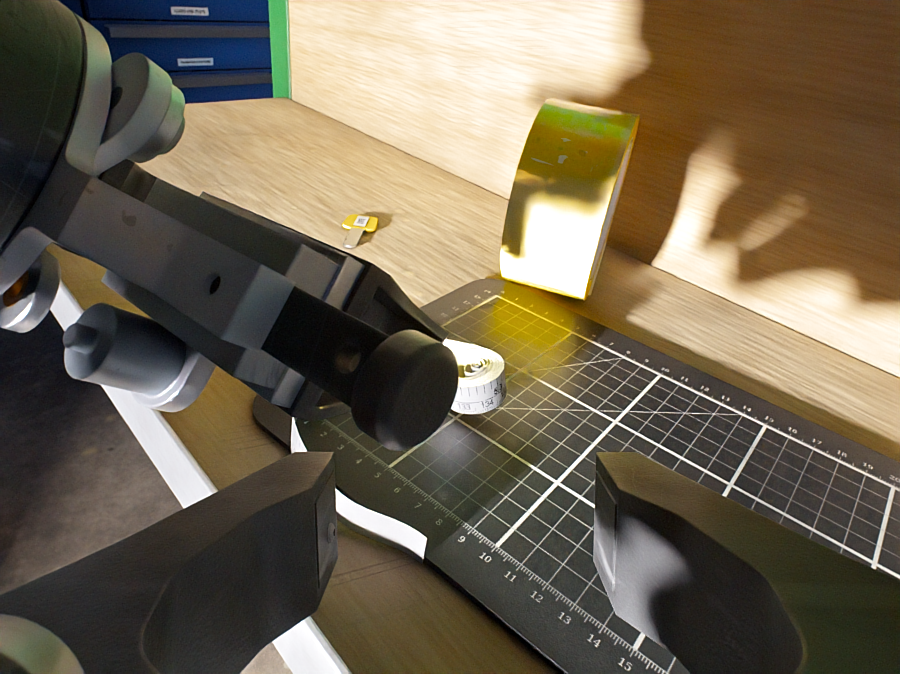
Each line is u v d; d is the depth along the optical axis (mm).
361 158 534
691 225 383
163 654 79
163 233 80
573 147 295
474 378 242
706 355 321
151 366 93
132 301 95
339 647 171
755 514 100
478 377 242
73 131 87
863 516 231
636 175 400
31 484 1174
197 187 438
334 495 132
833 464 254
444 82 502
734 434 263
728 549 89
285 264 81
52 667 53
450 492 218
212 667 93
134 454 1264
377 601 183
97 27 1498
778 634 77
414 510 209
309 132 583
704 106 355
